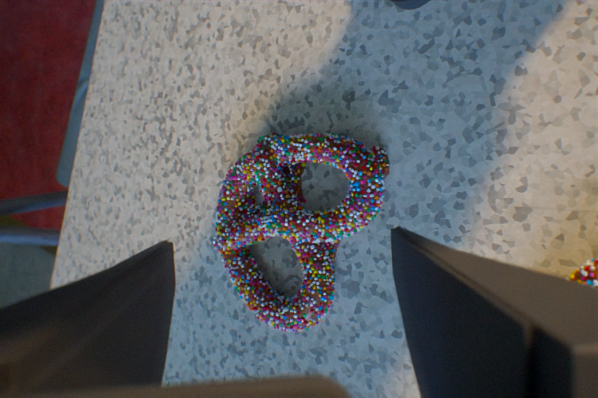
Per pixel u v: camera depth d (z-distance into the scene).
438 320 0.099
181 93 0.261
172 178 0.262
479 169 0.183
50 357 0.070
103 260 0.287
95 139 0.295
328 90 0.217
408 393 0.194
